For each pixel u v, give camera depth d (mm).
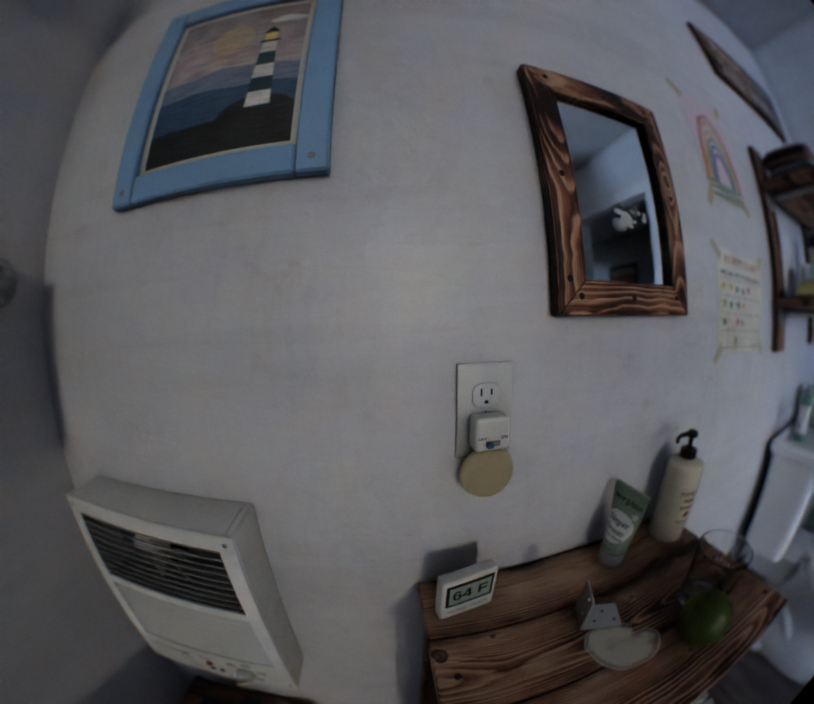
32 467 232
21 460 213
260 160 285
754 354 377
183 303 309
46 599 155
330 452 332
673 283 324
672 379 357
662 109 324
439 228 321
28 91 140
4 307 207
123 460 317
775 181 282
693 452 299
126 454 317
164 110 276
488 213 322
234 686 367
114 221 293
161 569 283
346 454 333
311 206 311
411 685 383
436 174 316
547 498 355
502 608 281
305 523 337
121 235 296
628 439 358
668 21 305
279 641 289
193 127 283
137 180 274
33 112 170
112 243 295
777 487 331
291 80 286
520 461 347
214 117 284
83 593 236
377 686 379
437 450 339
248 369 320
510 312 332
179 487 325
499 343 334
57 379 300
